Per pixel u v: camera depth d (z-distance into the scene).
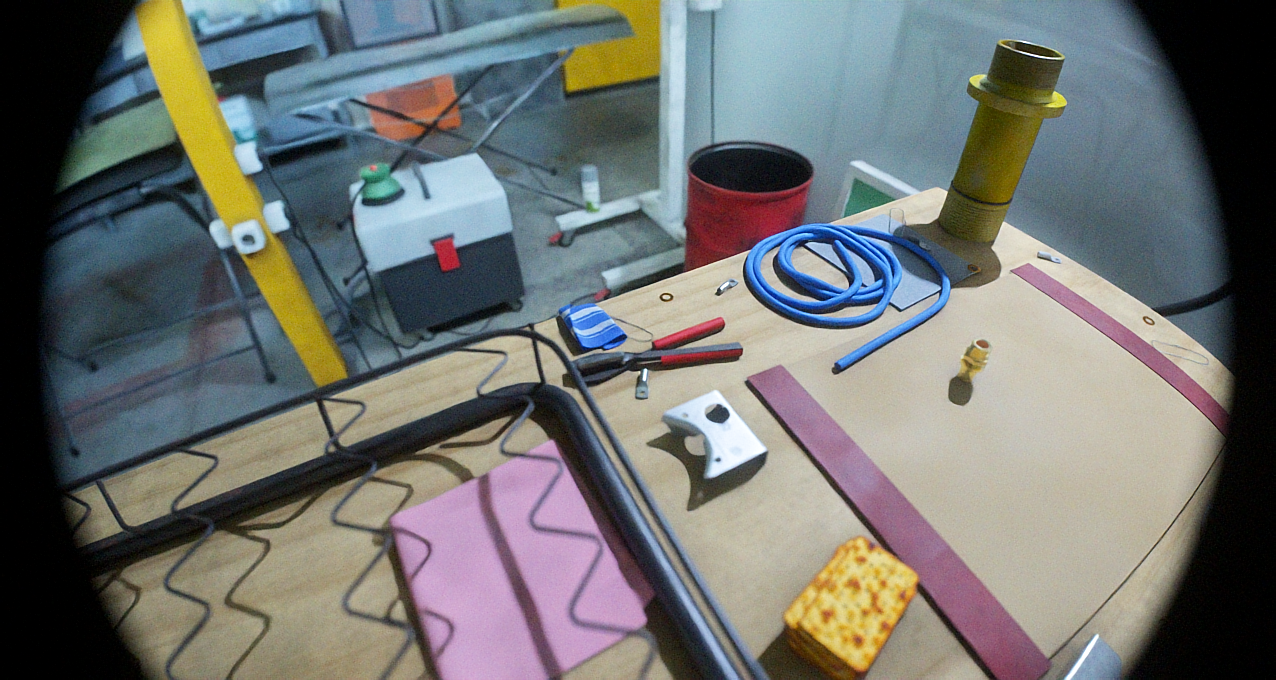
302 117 1.746
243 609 0.379
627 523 0.413
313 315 1.559
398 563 0.413
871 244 0.722
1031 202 1.044
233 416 1.647
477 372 0.574
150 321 2.055
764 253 0.720
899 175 1.337
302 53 3.192
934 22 1.094
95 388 1.752
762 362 0.572
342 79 1.757
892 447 0.478
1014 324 0.600
